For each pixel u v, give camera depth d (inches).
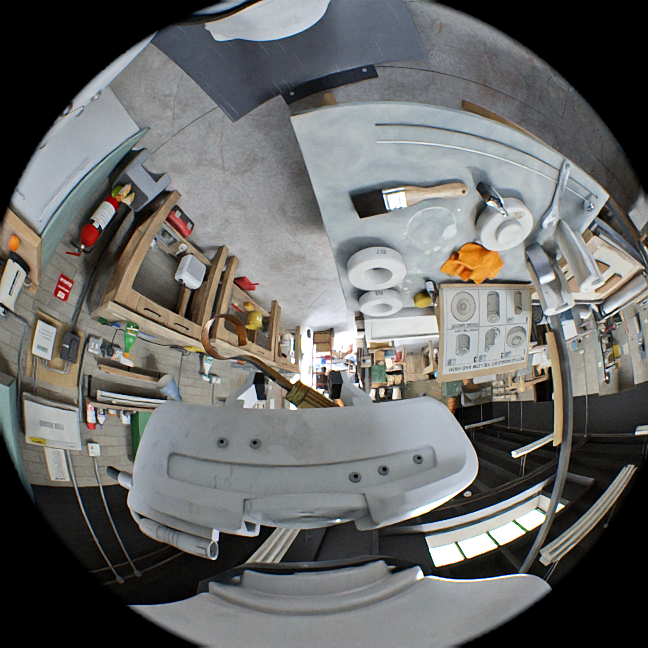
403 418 4.23
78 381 18.16
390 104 5.32
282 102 19.22
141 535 14.90
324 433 3.81
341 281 23.13
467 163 7.71
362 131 7.23
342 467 3.19
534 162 4.93
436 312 27.17
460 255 15.98
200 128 20.15
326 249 63.96
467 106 13.42
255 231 54.09
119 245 30.27
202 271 52.70
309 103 20.02
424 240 15.76
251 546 41.20
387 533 55.88
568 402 16.81
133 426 31.12
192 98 12.47
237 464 2.95
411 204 11.67
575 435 53.89
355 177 10.46
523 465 73.44
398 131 6.91
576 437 52.15
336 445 3.56
